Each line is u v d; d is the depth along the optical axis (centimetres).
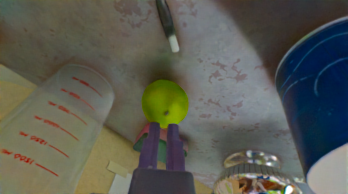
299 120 16.6
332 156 13.0
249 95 28.4
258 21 21.2
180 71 27.6
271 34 21.9
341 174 14.3
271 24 21.2
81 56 29.0
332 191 16.2
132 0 22.1
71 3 23.6
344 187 15.4
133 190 8.8
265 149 36.5
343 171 14.0
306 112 15.9
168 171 10.1
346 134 12.2
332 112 13.6
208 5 21.0
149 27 23.9
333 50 16.1
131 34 25.0
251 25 21.6
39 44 28.9
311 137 14.7
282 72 21.0
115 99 34.4
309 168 14.6
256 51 23.6
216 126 34.5
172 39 23.3
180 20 22.6
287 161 37.8
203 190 51.6
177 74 28.1
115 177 37.5
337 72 14.8
